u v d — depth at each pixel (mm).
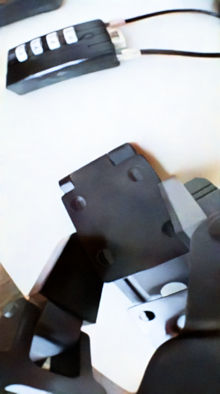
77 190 84
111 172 80
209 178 82
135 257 71
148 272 74
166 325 67
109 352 107
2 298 169
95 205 80
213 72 74
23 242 105
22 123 96
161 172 86
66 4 79
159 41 76
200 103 78
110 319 101
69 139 92
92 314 56
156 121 83
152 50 70
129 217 74
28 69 76
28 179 99
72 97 89
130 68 81
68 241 74
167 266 73
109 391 160
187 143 82
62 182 87
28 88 86
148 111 83
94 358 111
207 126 79
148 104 83
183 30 72
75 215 82
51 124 93
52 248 101
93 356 110
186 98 79
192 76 76
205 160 81
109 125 87
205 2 62
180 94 79
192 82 77
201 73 75
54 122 92
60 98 90
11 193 102
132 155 80
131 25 76
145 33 76
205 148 81
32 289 52
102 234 77
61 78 84
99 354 109
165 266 73
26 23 87
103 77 85
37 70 75
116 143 88
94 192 81
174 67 77
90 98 87
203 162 82
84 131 90
